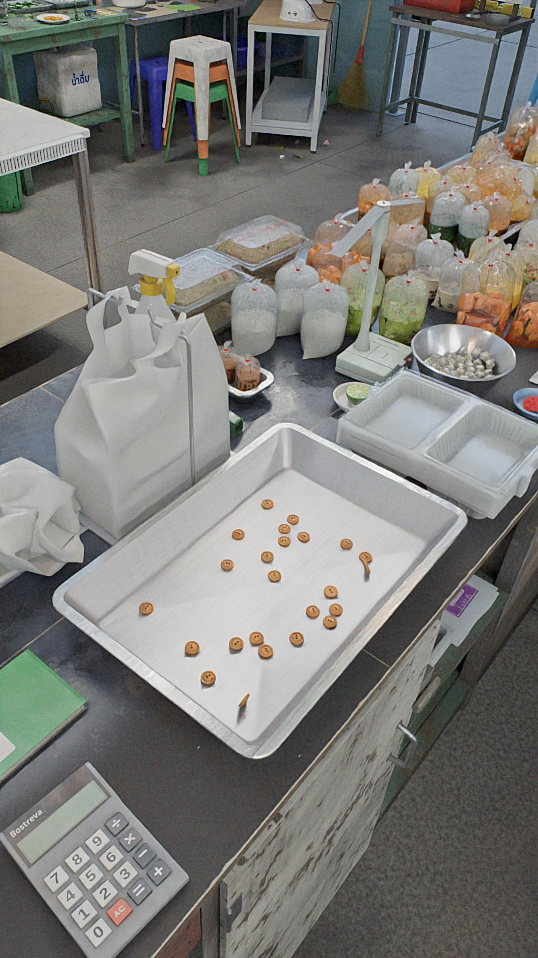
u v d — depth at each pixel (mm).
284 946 1256
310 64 5855
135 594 949
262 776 782
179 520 996
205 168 4538
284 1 4520
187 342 887
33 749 787
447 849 1642
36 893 689
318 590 967
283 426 1130
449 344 1361
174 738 809
